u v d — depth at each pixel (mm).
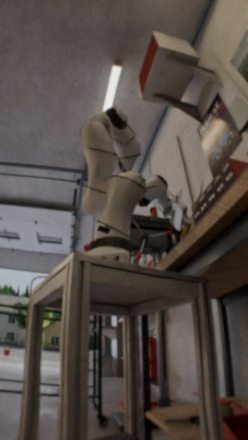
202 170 1886
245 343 1117
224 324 1244
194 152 2051
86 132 843
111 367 4046
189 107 2014
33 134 3136
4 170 3729
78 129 3118
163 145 2901
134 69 2379
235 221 553
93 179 833
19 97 2591
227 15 1485
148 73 1882
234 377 1123
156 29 1956
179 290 555
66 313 399
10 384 2290
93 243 705
